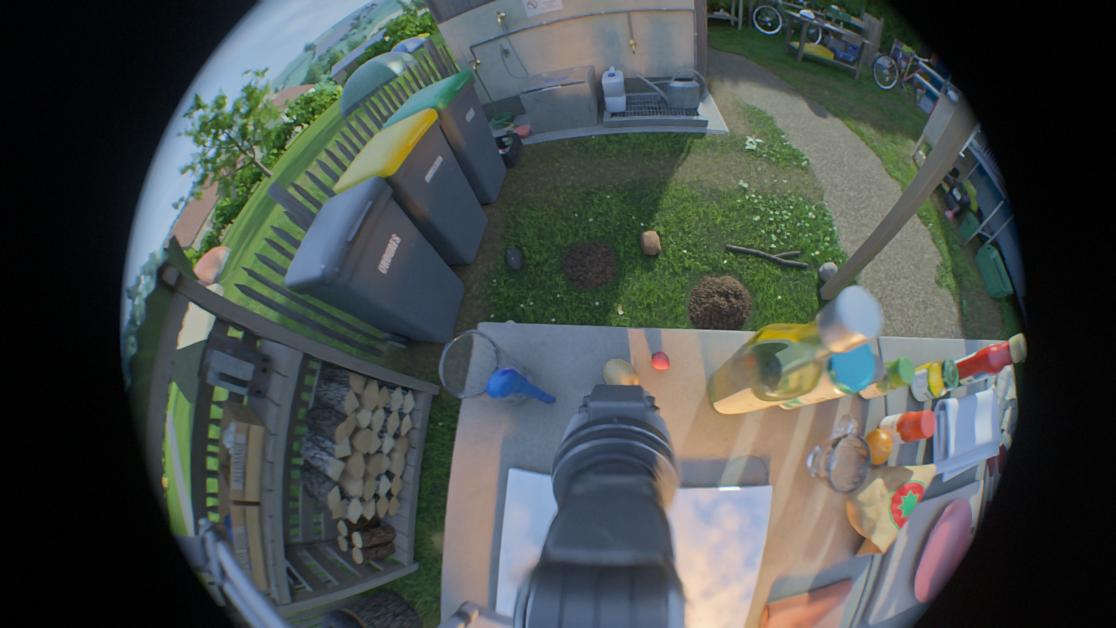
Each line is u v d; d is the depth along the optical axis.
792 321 1.130
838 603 0.156
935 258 0.926
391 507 1.048
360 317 1.163
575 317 1.365
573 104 1.810
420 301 1.205
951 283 0.813
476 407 0.416
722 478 0.304
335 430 0.820
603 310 1.374
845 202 1.268
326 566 0.679
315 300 2.116
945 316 0.801
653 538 0.081
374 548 0.905
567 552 0.080
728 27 2.996
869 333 0.095
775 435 0.305
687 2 1.096
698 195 1.514
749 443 0.312
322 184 1.019
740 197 1.448
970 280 0.741
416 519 1.163
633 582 0.056
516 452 0.378
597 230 1.564
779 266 1.242
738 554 0.248
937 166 0.276
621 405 0.142
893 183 1.207
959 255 0.824
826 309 0.121
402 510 1.100
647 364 0.384
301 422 0.977
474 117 1.382
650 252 1.399
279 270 0.868
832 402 0.295
